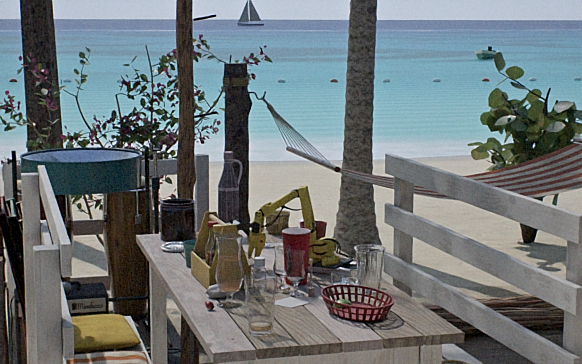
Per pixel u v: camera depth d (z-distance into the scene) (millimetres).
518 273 3249
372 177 5874
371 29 7777
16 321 4671
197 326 2847
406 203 4202
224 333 2784
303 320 2904
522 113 7950
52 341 2593
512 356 5565
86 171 4959
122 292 5660
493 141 8816
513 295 6817
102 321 3805
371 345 2731
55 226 2755
